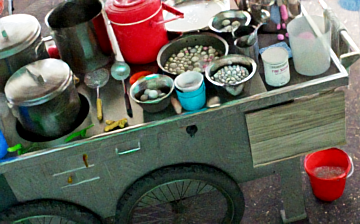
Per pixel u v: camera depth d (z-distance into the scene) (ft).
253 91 7.601
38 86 7.500
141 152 7.887
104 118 7.797
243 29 8.160
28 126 7.725
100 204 8.359
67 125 7.779
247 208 9.571
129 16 7.989
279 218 9.288
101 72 8.447
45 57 8.443
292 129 7.746
